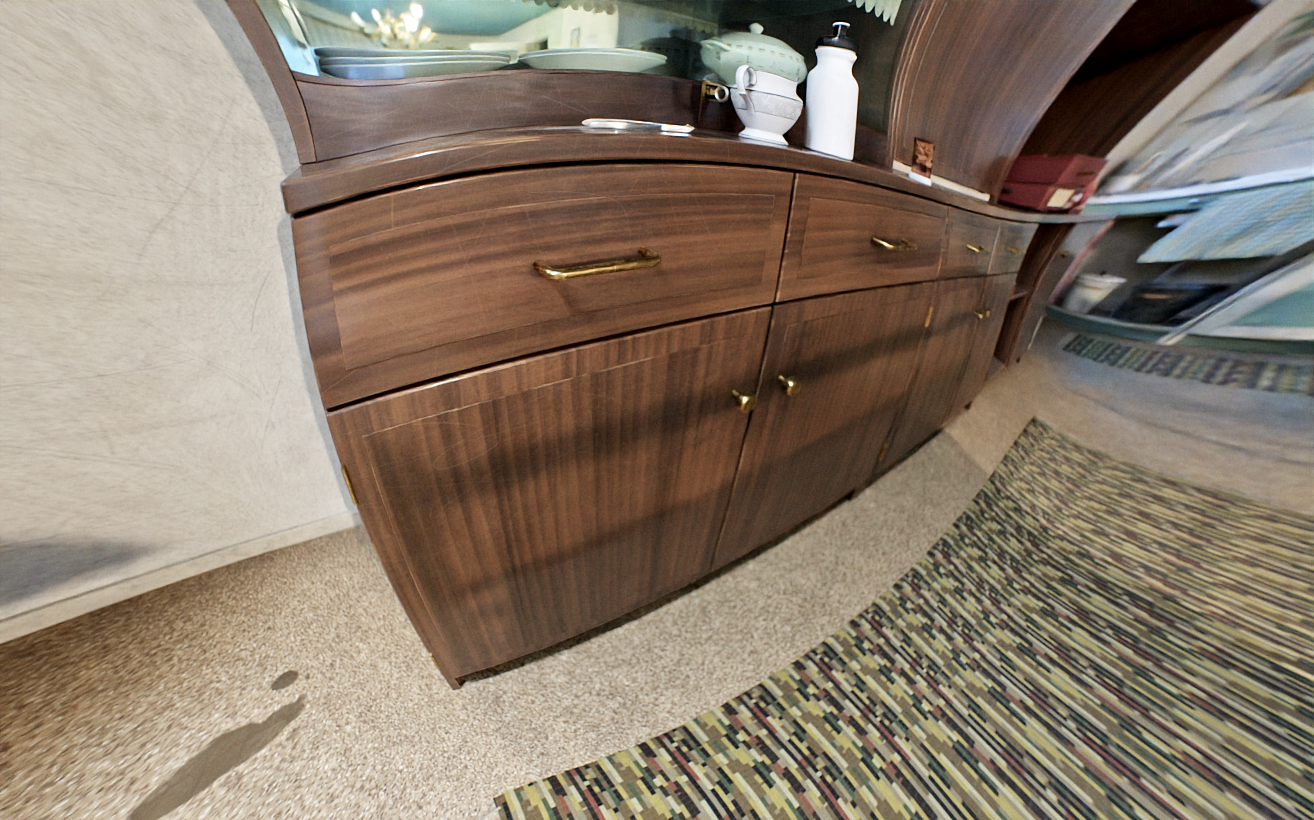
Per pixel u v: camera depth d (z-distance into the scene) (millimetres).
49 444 598
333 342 334
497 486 503
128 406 605
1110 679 750
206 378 636
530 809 539
